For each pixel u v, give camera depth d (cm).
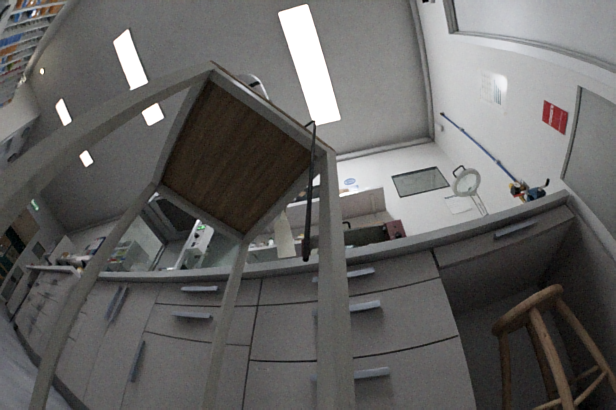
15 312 81.5
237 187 67.1
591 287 44.6
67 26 133.0
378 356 51.3
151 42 176.4
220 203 70.6
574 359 43.0
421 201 170.6
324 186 47.1
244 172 64.1
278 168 63.4
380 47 191.8
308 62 199.4
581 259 52.7
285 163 62.5
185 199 69.3
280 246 104.7
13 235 405.6
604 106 34.8
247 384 51.1
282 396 47.1
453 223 144.8
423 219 156.3
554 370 27.2
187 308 77.9
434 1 124.6
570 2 31.5
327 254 33.0
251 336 64.5
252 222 75.0
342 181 218.8
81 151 16.4
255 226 72.8
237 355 59.5
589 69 35.6
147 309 80.2
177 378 53.2
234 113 54.2
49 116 201.8
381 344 53.8
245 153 60.7
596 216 46.7
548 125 68.9
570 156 58.9
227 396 48.1
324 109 226.6
